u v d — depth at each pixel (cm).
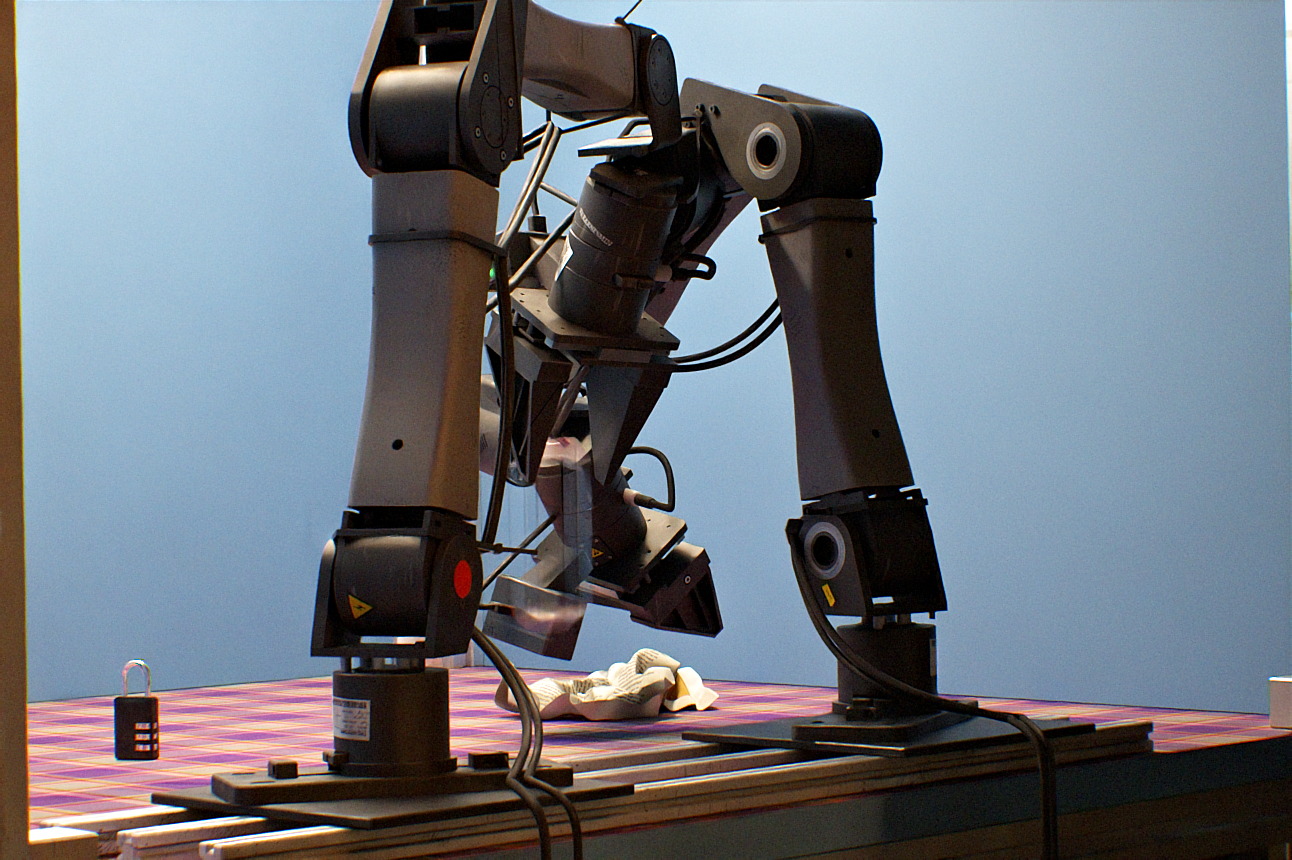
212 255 279.8
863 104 262.4
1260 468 234.9
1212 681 238.1
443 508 174.5
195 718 248.3
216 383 279.8
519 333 206.6
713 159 211.5
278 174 285.2
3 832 146.4
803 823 184.8
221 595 279.8
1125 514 243.7
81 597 269.3
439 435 175.0
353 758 172.2
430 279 177.4
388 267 178.5
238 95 282.2
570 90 194.0
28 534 265.7
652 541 229.0
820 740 195.9
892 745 192.6
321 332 288.3
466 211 177.5
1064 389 247.8
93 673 270.0
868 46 262.0
